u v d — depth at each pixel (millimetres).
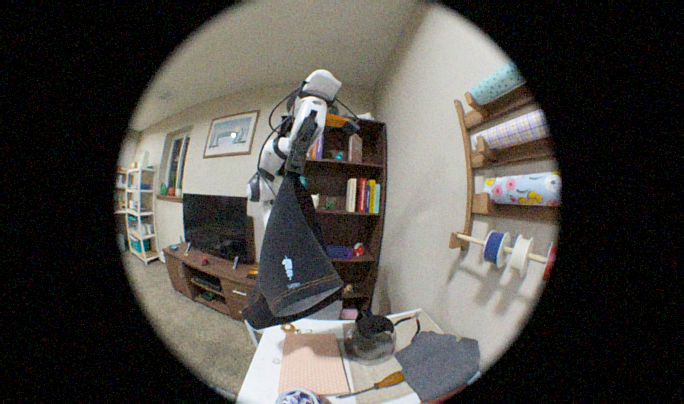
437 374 123
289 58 840
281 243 205
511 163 171
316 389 130
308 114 230
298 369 180
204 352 369
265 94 1203
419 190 638
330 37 631
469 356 126
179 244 979
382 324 290
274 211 224
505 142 149
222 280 819
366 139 1289
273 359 205
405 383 138
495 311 148
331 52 802
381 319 308
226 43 462
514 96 105
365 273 1255
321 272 198
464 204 354
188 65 468
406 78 630
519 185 121
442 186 472
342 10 378
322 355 236
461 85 272
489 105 187
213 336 550
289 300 169
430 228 533
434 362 161
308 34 589
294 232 210
